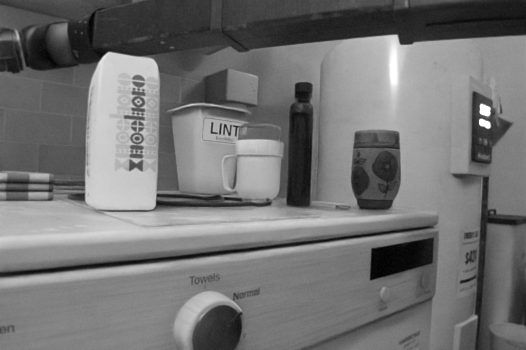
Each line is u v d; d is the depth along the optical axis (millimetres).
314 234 409
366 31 425
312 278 406
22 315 229
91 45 533
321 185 1246
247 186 772
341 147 1147
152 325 288
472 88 1038
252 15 425
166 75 1113
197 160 887
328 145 1205
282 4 410
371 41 1080
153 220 331
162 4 486
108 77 382
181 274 304
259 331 359
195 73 1177
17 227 267
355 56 1113
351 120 1119
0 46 470
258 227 359
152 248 289
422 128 1030
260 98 1351
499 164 2565
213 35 478
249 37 460
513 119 2497
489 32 384
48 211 387
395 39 1047
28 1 815
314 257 407
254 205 554
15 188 495
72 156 949
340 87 1156
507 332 1991
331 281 427
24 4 830
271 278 367
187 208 470
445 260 1039
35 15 878
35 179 511
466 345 1083
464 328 1065
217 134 889
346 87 1136
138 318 280
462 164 1029
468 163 1028
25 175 503
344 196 1132
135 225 313
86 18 541
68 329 247
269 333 367
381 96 1063
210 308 296
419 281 564
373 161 597
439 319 1038
